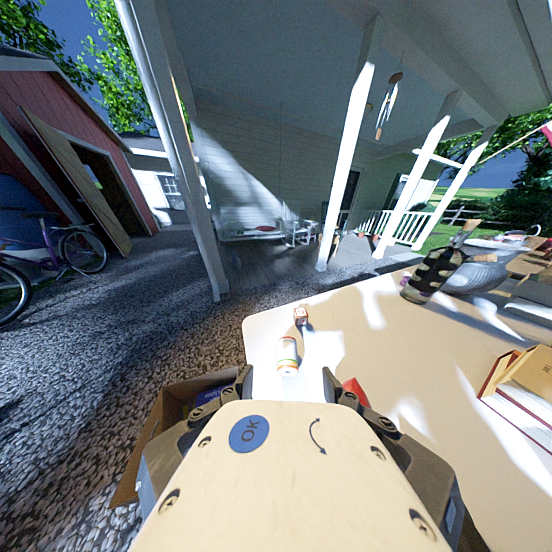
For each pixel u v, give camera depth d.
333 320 0.330
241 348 0.955
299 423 0.065
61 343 0.959
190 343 0.980
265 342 0.275
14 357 0.868
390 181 4.386
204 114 2.061
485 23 1.046
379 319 0.337
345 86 1.700
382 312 0.360
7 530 0.417
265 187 2.933
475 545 0.101
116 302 1.353
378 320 0.334
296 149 2.810
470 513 0.125
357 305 0.383
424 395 0.203
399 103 1.958
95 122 2.754
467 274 0.377
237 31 1.180
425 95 1.807
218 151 2.334
